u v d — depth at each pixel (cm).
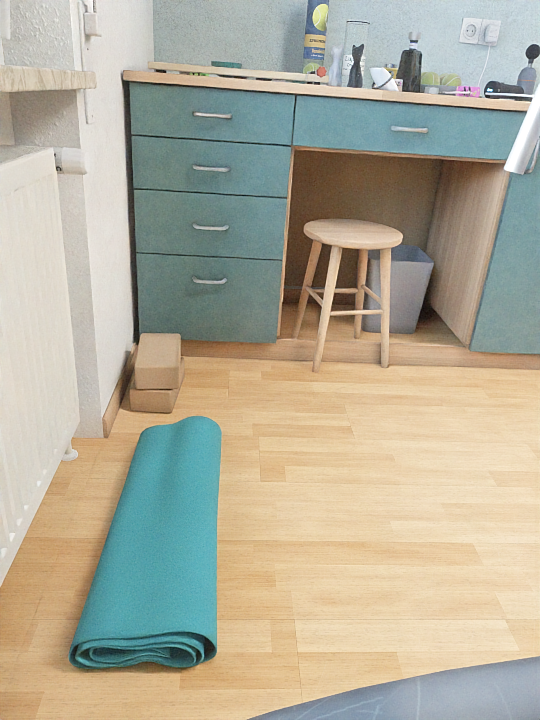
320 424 159.0
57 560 108.4
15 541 91.4
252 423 157.0
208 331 183.4
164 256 171.8
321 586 107.2
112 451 140.8
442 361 197.8
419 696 16.6
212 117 155.5
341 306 247.1
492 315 186.7
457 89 182.2
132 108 153.4
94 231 128.5
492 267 179.3
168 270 173.7
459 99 156.0
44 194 100.1
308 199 226.5
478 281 185.1
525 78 199.6
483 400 178.5
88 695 85.3
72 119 112.5
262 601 103.1
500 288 182.6
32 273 96.0
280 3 198.8
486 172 182.2
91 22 110.4
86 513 120.4
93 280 129.4
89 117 117.6
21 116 111.7
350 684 89.9
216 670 90.4
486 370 198.6
